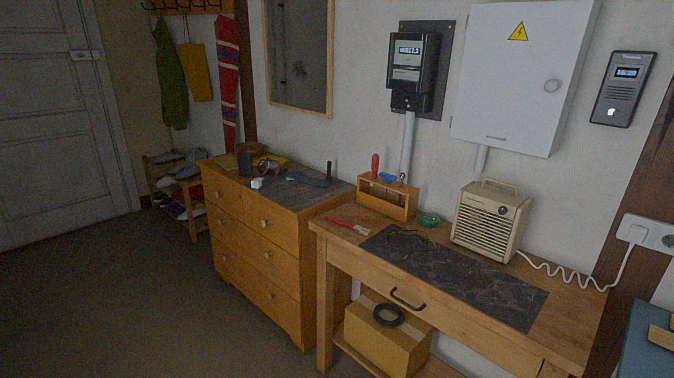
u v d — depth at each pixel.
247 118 2.178
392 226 1.325
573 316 0.920
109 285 2.217
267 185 1.649
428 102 1.234
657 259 0.948
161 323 1.942
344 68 1.521
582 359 0.798
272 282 1.749
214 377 1.648
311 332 1.762
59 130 2.538
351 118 1.576
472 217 1.254
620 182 0.957
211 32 2.186
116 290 2.176
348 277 1.868
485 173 1.216
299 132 1.863
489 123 1.049
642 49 0.852
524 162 1.116
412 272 1.072
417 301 1.106
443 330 1.065
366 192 1.525
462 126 1.111
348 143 1.634
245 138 2.264
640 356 0.821
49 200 2.625
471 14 0.997
